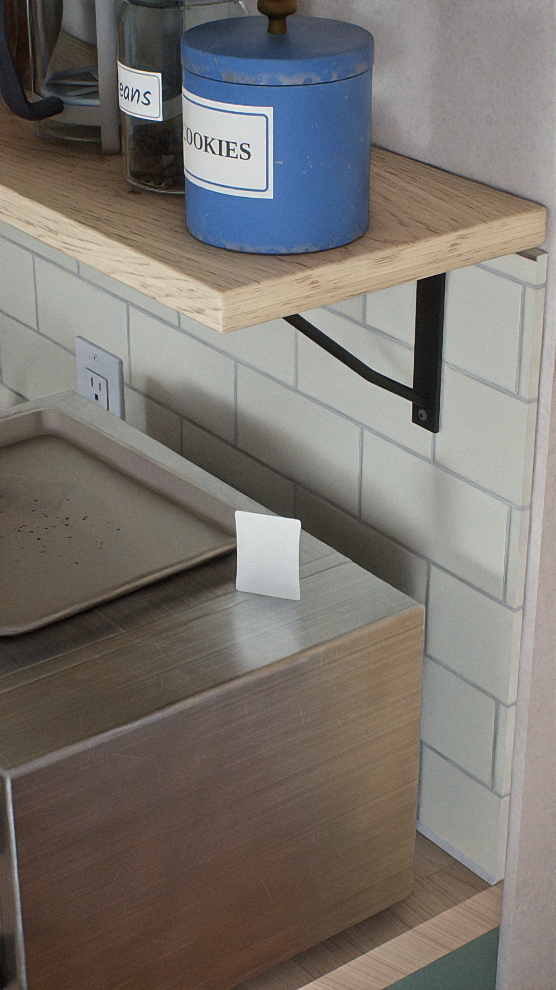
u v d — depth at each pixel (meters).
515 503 1.181
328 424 1.323
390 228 1.056
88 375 1.578
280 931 1.201
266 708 1.114
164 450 1.373
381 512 1.301
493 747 1.271
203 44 0.991
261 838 1.155
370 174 1.148
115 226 1.058
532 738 1.260
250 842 1.150
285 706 1.124
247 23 1.030
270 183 0.995
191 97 1.001
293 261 1.006
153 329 1.482
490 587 1.225
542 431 1.156
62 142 1.210
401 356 1.233
